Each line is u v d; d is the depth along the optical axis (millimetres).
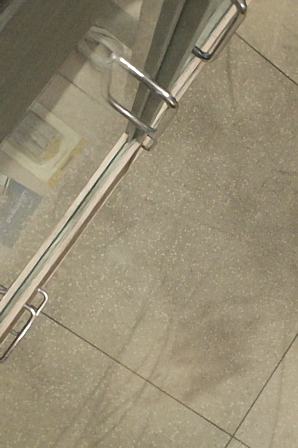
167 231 971
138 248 959
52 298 925
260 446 1011
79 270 935
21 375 913
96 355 942
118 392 950
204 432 986
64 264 929
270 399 1016
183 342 977
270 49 1017
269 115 1017
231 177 999
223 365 995
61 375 928
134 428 956
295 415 1027
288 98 1025
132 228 957
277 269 1019
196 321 983
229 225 998
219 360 993
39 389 919
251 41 1009
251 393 1007
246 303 1005
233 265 999
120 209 952
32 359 917
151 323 964
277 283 1019
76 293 934
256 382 1009
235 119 1001
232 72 1000
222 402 994
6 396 907
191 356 981
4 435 906
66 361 930
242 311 1003
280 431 1020
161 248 968
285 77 1024
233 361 999
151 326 964
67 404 930
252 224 1008
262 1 1014
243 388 1003
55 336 926
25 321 914
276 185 1019
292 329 1026
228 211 997
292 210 1027
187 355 979
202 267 986
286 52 1025
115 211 950
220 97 995
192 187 982
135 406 957
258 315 1010
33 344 917
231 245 999
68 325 931
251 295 1007
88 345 938
